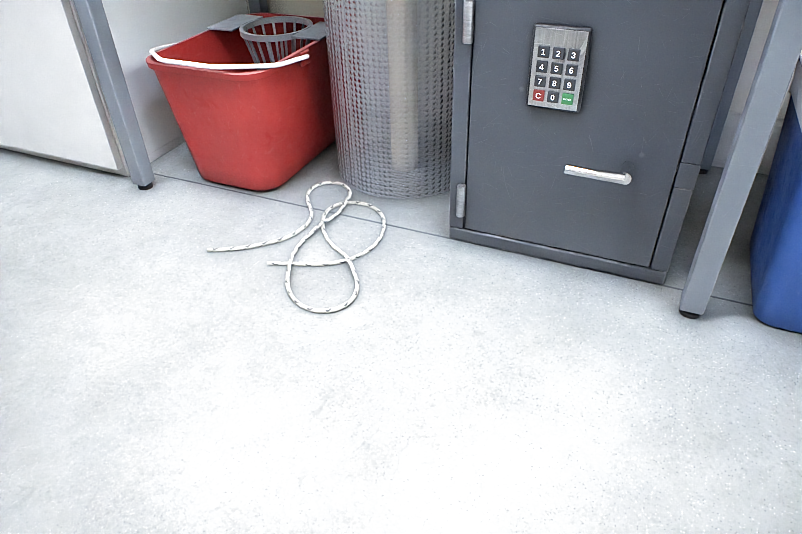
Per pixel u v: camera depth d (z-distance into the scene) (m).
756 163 0.747
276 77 1.117
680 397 0.793
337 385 0.826
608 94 0.841
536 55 0.836
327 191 1.257
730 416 0.766
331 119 1.384
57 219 1.196
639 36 0.782
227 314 0.951
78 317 0.953
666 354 0.857
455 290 0.985
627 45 0.794
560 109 0.868
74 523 0.669
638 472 0.704
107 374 0.852
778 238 0.829
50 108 1.279
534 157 0.942
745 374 0.822
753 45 1.159
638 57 0.797
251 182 1.240
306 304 0.966
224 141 1.190
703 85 0.784
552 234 1.010
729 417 0.764
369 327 0.919
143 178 1.260
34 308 0.974
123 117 1.175
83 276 1.041
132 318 0.948
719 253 0.835
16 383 0.842
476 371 0.840
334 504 0.682
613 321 0.915
